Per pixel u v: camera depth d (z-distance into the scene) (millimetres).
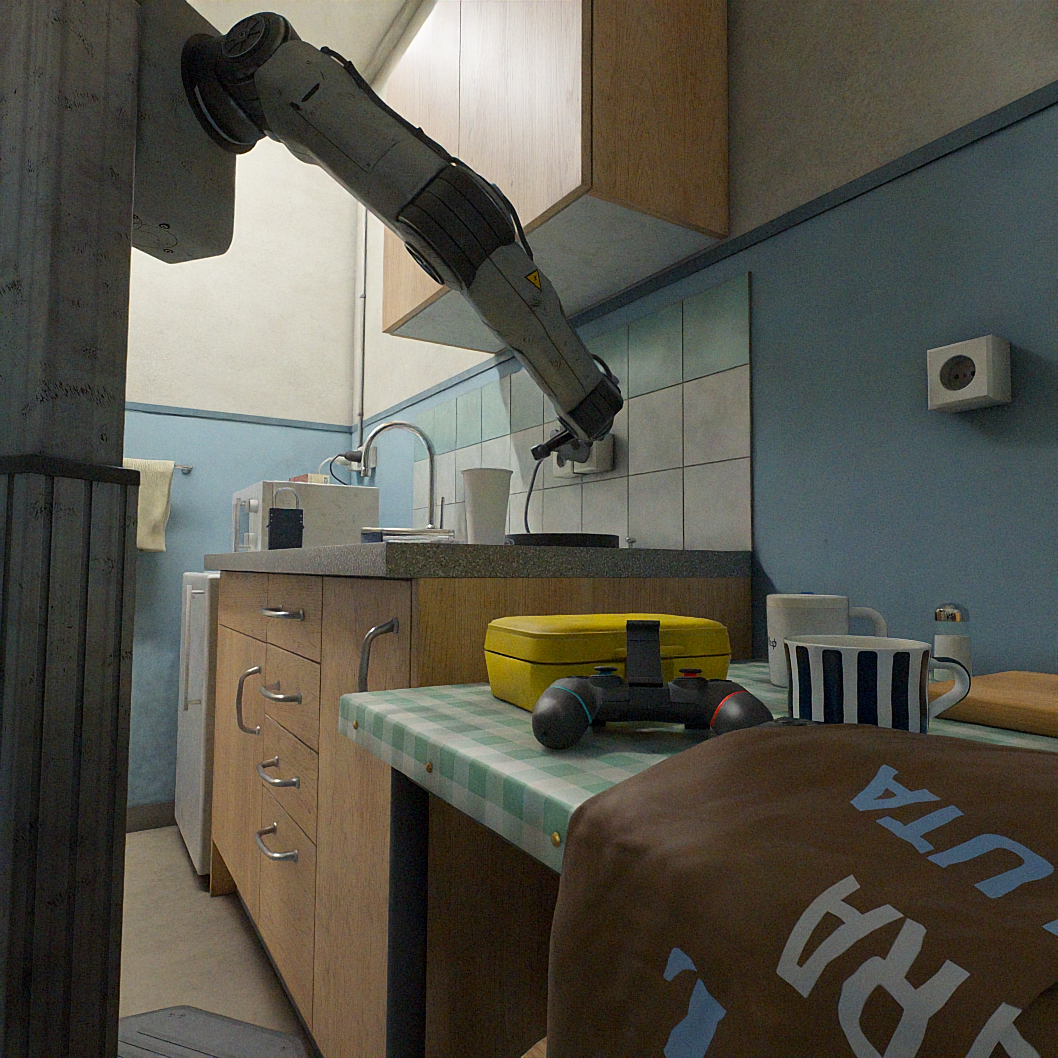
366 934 944
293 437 2715
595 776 430
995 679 679
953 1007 210
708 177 1184
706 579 1087
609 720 520
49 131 644
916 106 943
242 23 801
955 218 895
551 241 1228
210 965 1592
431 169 687
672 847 315
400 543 834
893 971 226
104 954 671
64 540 635
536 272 733
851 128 1022
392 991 656
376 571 848
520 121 1202
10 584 607
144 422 2456
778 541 1102
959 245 890
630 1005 314
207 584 1997
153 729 2430
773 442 1117
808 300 1072
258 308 2668
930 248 920
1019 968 209
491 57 1298
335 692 1089
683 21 1170
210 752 1977
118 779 681
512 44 1235
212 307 2585
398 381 2440
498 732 543
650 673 569
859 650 494
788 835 298
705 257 1248
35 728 614
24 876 599
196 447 2537
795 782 340
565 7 1100
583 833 361
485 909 871
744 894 276
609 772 439
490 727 559
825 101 1060
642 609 1019
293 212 2751
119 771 682
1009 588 828
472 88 1359
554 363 798
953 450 887
